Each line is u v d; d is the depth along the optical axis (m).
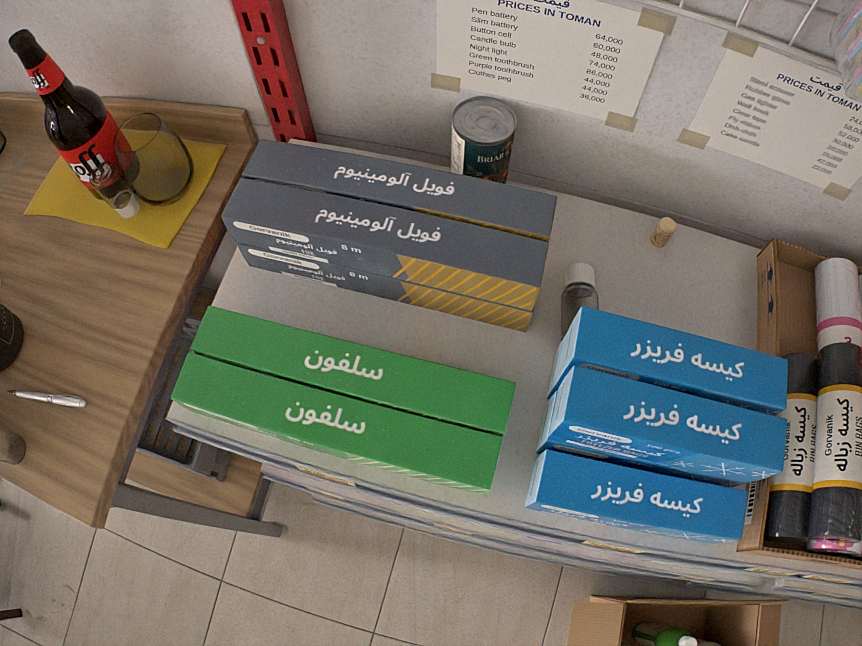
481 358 0.574
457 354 0.576
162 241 0.683
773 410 0.430
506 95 0.571
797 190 0.548
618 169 0.626
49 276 0.671
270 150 0.558
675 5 0.396
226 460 1.176
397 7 0.498
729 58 0.433
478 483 0.477
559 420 0.437
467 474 0.480
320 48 0.572
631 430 0.418
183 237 0.687
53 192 0.725
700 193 0.615
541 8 0.456
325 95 0.643
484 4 0.469
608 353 0.443
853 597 0.754
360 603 1.276
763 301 0.578
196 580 1.290
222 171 0.727
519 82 0.549
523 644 1.231
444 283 0.534
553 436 0.471
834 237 0.589
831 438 0.435
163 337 0.643
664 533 0.477
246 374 0.517
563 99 0.553
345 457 0.518
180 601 1.266
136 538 1.327
